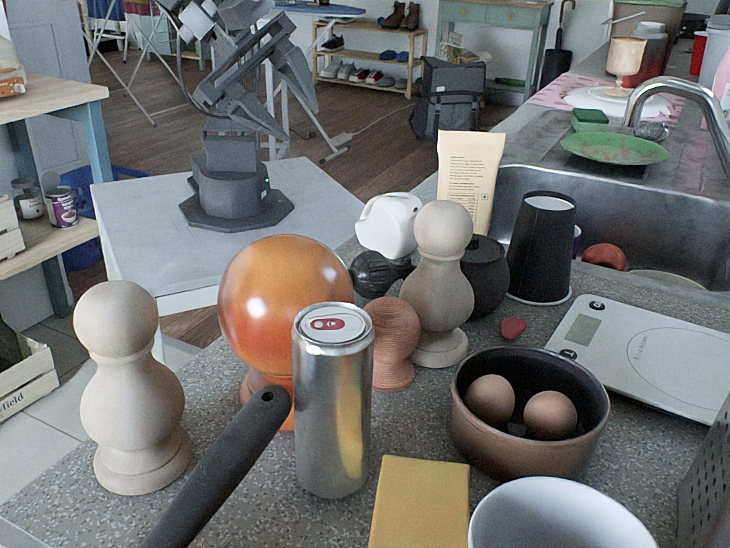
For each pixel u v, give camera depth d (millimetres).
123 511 464
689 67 2059
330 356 407
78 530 449
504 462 485
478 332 682
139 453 478
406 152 4039
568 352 616
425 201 999
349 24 5309
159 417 455
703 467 447
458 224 564
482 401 520
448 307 592
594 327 661
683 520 459
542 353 568
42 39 2783
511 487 344
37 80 1792
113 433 445
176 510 385
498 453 483
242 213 1158
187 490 395
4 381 1765
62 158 3028
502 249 693
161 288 957
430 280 595
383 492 437
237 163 1155
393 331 559
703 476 441
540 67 4911
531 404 518
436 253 579
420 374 616
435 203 580
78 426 1802
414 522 416
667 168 1189
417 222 579
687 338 649
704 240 1066
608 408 500
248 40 724
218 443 420
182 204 1206
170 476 484
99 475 479
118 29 6551
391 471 454
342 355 408
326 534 452
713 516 396
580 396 549
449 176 737
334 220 1185
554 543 362
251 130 1133
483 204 752
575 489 346
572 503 348
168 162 3738
